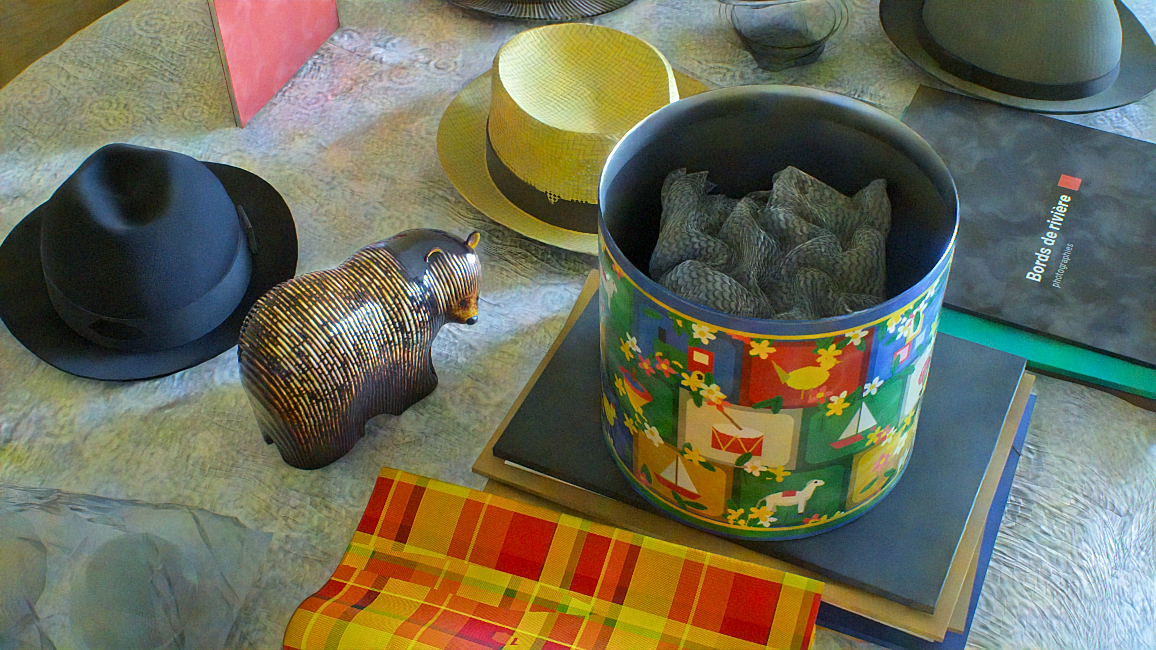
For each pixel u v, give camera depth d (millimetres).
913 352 898
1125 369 1123
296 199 1310
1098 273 1186
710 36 1461
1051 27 1331
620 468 1013
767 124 1002
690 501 966
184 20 1496
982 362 1078
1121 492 1092
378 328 1066
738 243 957
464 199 1304
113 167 1224
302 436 1069
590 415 1052
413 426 1131
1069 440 1104
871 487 970
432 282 1087
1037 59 1341
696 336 859
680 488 963
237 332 1193
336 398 1056
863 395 891
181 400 1153
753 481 933
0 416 1146
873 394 896
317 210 1299
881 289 933
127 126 1385
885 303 841
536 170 1250
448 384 1160
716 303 902
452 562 915
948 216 925
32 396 1159
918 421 1042
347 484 1095
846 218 976
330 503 1083
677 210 967
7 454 1120
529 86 1279
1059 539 1045
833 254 929
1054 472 1085
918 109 1332
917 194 966
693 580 893
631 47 1302
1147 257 1197
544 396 1065
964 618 962
